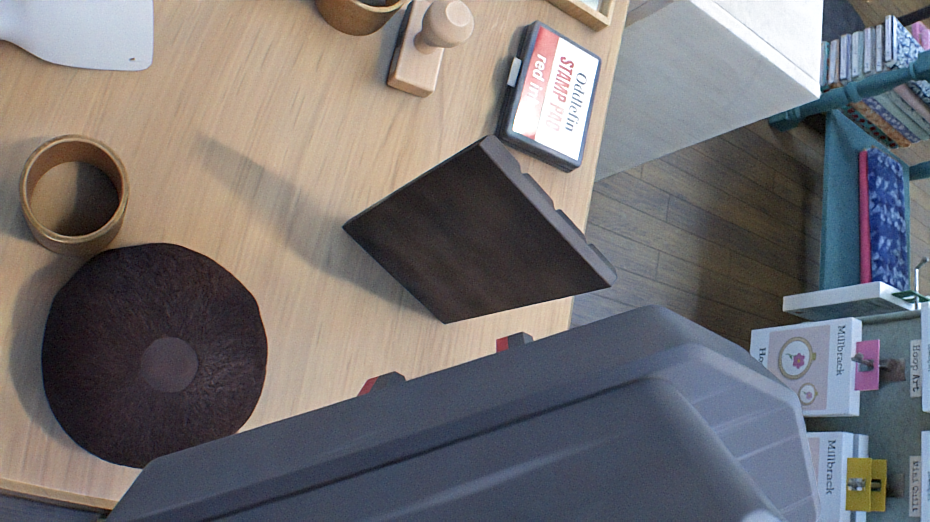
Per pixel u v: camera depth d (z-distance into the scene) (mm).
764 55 710
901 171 2325
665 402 88
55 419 225
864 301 919
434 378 101
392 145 398
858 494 744
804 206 2299
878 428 819
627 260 1647
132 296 230
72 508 678
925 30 2908
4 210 219
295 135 348
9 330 214
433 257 347
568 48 505
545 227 291
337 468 79
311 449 82
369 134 386
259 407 308
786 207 2216
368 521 69
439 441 84
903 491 770
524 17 496
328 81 369
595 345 104
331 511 71
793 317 2138
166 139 289
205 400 249
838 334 836
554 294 330
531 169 481
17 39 219
